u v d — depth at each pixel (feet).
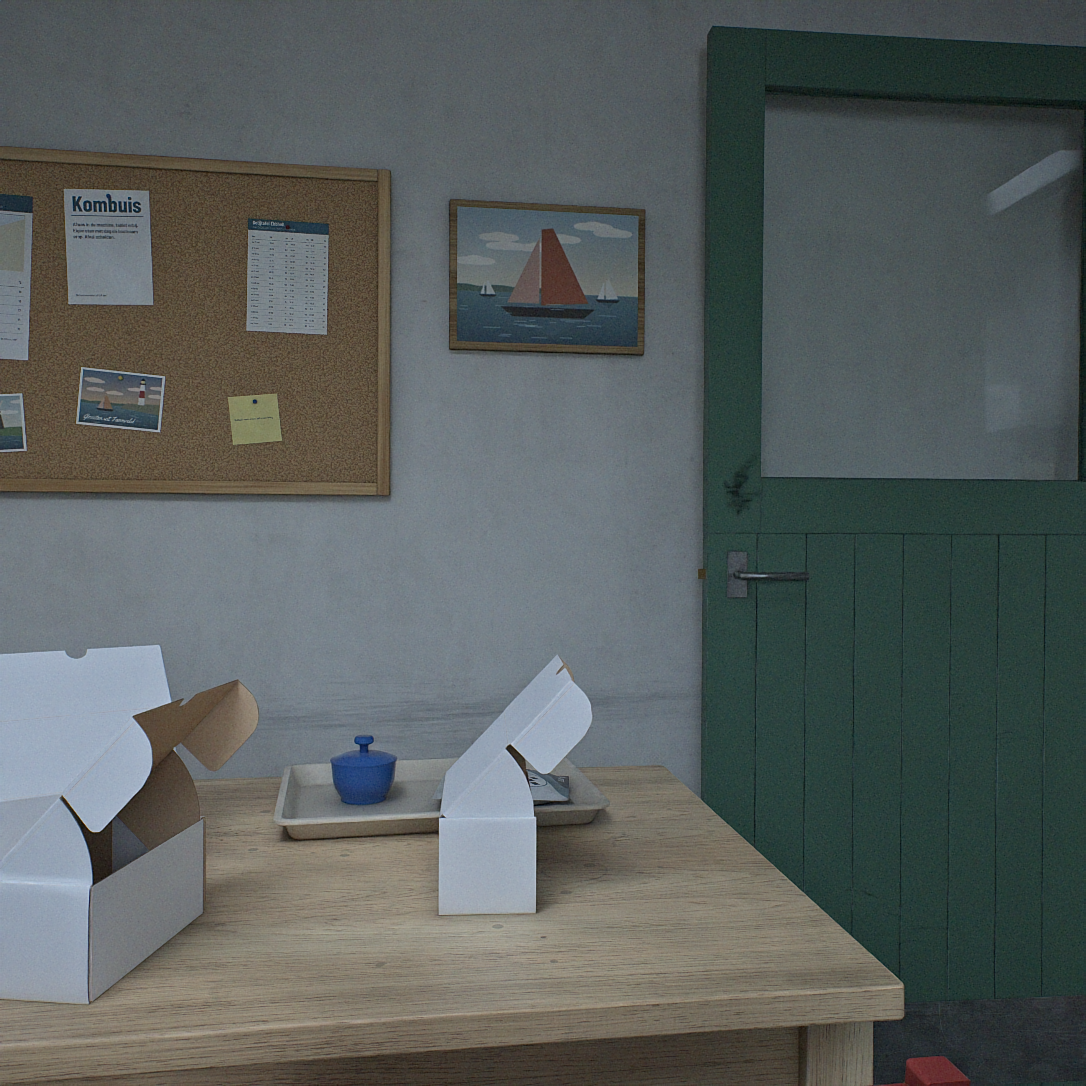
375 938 3.188
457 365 6.697
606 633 6.872
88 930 2.743
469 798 3.396
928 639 6.714
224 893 3.566
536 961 3.028
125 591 6.412
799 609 6.611
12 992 2.772
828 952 3.108
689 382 6.931
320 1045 2.655
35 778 3.658
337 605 6.606
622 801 4.759
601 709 6.875
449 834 3.366
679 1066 2.935
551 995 2.813
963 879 6.766
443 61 6.654
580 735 3.377
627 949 3.117
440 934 3.221
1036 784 6.815
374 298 6.560
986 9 7.208
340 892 3.579
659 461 6.909
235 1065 2.625
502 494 6.754
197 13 6.425
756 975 2.946
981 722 6.765
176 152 6.418
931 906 6.744
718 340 6.523
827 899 6.662
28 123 6.288
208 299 6.409
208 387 6.416
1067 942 6.856
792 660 6.611
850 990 2.871
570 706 3.387
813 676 6.629
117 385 6.335
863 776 6.677
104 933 2.817
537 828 4.333
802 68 6.559
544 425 6.789
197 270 6.396
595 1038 2.763
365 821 4.141
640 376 6.880
